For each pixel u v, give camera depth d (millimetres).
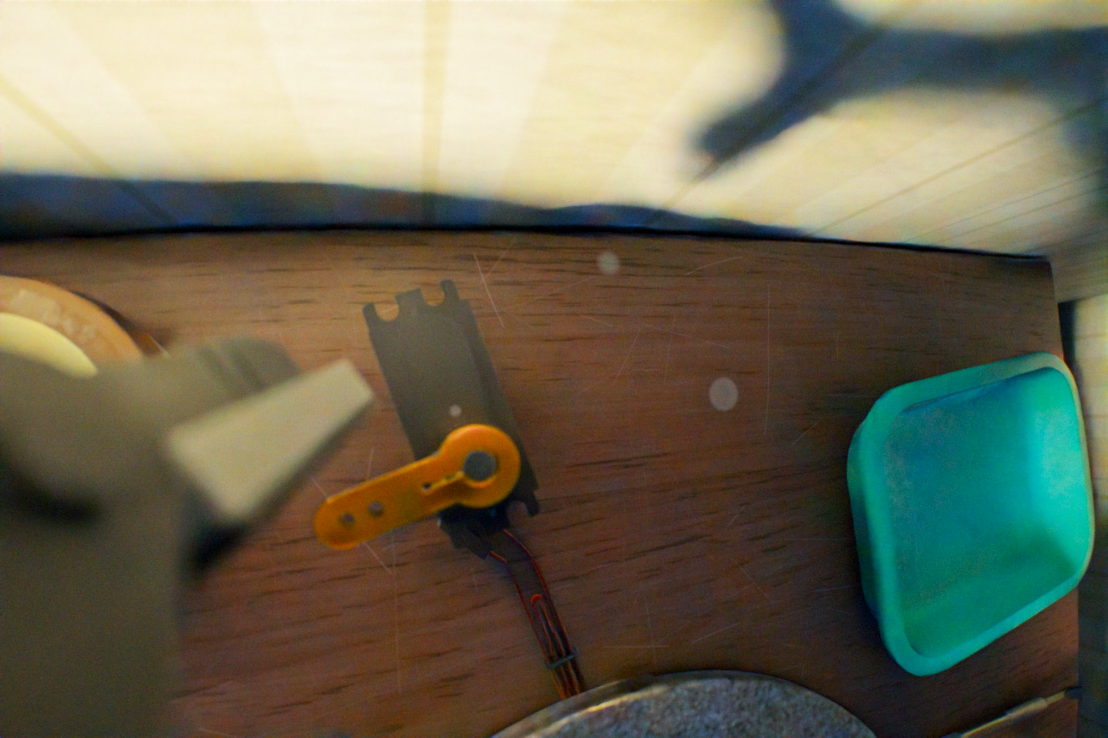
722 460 154
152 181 95
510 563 134
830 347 169
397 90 78
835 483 166
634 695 129
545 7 63
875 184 128
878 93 86
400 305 101
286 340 122
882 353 176
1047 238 184
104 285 110
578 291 144
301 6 58
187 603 111
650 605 145
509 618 133
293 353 122
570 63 75
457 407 94
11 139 73
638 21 67
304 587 119
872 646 168
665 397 150
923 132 100
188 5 55
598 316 145
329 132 87
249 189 105
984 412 185
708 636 149
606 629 140
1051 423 185
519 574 135
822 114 93
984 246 194
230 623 114
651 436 148
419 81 76
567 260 144
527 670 133
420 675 126
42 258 106
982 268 196
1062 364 176
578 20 66
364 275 128
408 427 91
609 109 89
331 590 121
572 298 144
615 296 147
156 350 100
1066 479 182
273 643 116
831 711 147
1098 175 122
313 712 118
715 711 135
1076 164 115
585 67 76
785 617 158
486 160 104
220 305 118
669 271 153
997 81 81
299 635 118
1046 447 187
